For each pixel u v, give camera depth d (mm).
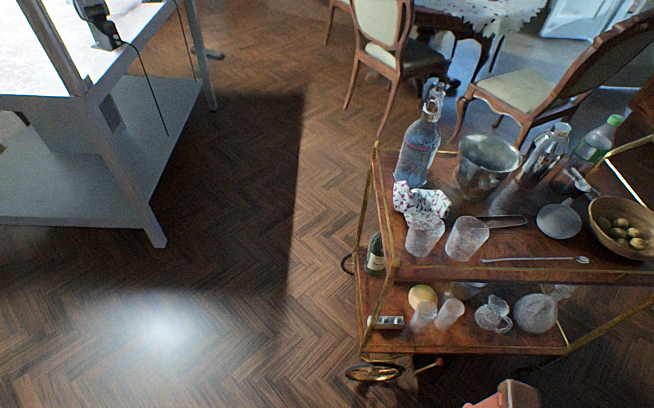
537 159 918
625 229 905
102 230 1769
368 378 1350
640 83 3019
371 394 1332
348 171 2158
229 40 3283
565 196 990
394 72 2111
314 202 1971
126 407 1262
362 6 1971
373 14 1928
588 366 1445
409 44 2253
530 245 866
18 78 1099
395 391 1343
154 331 1447
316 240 1797
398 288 1336
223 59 3014
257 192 2000
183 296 1556
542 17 4133
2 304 1490
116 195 1619
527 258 826
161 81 2298
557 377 1409
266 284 1616
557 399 1355
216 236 1781
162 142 1887
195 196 1955
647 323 1587
